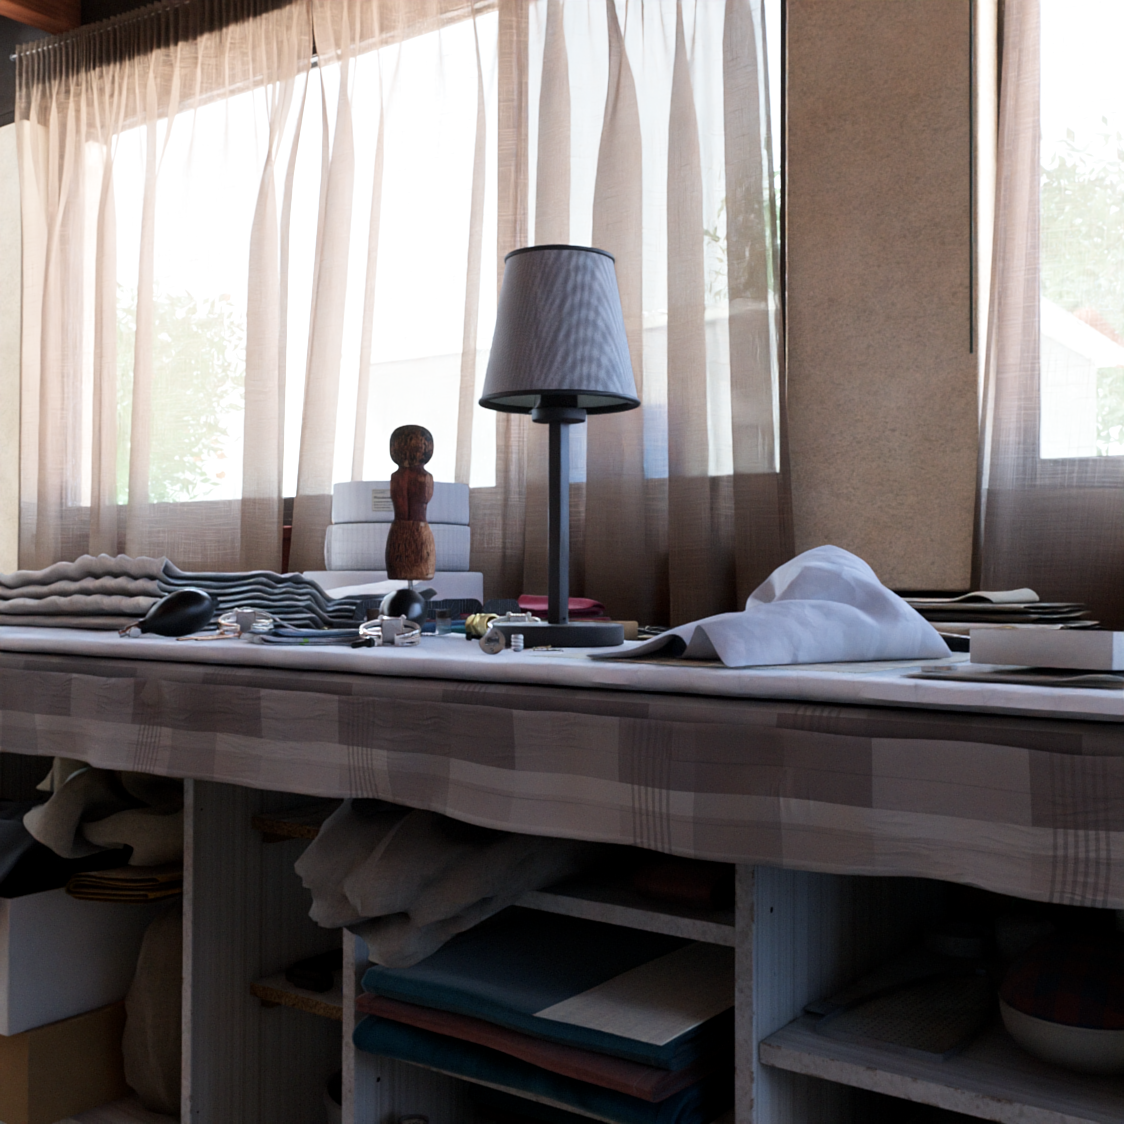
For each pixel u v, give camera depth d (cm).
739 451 225.9
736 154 227.1
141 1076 177.3
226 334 306.8
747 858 90.5
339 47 285.5
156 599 154.7
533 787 102.1
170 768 127.8
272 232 294.4
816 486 220.5
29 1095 174.5
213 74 311.8
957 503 206.3
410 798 109.5
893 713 86.2
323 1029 182.4
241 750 121.9
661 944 140.6
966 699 82.0
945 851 82.5
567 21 248.0
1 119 375.4
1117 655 83.3
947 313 207.7
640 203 237.0
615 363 127.1
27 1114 174.3
